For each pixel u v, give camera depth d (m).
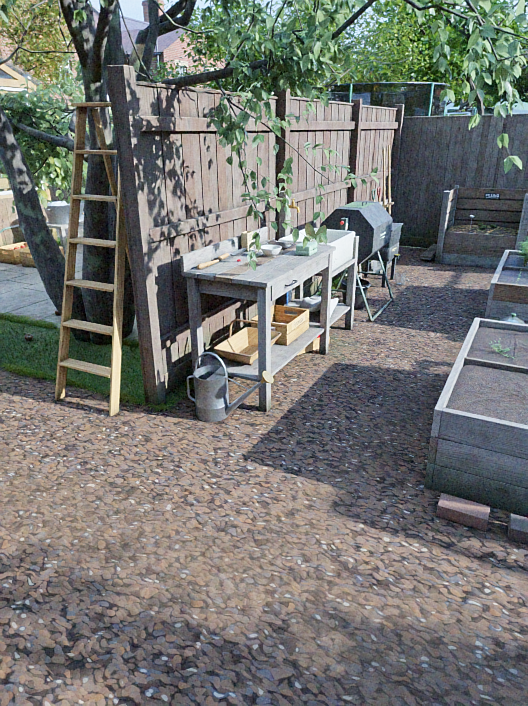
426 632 1.891
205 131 3.467
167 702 1.670
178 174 3.301
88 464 2.838
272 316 4.161
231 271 3.224
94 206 3.815
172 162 3.220
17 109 4.481
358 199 6.567
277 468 2.791
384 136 7.076
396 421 3.235
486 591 2.057
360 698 1.679
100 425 3.210
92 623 1.933
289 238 4.252
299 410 3.365
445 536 2.327
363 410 3.362
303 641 1.858
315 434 3.100
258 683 1.722
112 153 3.091
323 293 4.011
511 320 4.501
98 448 2.979
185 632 1.894
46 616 1.964
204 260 3.396
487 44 2.008
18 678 1.751
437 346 4.347
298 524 2.396
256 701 1.670
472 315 5.061
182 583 2.093
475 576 2.124
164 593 2.050
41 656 1.819
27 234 4.186
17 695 1.700
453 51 19.785
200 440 3.046
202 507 2.507
